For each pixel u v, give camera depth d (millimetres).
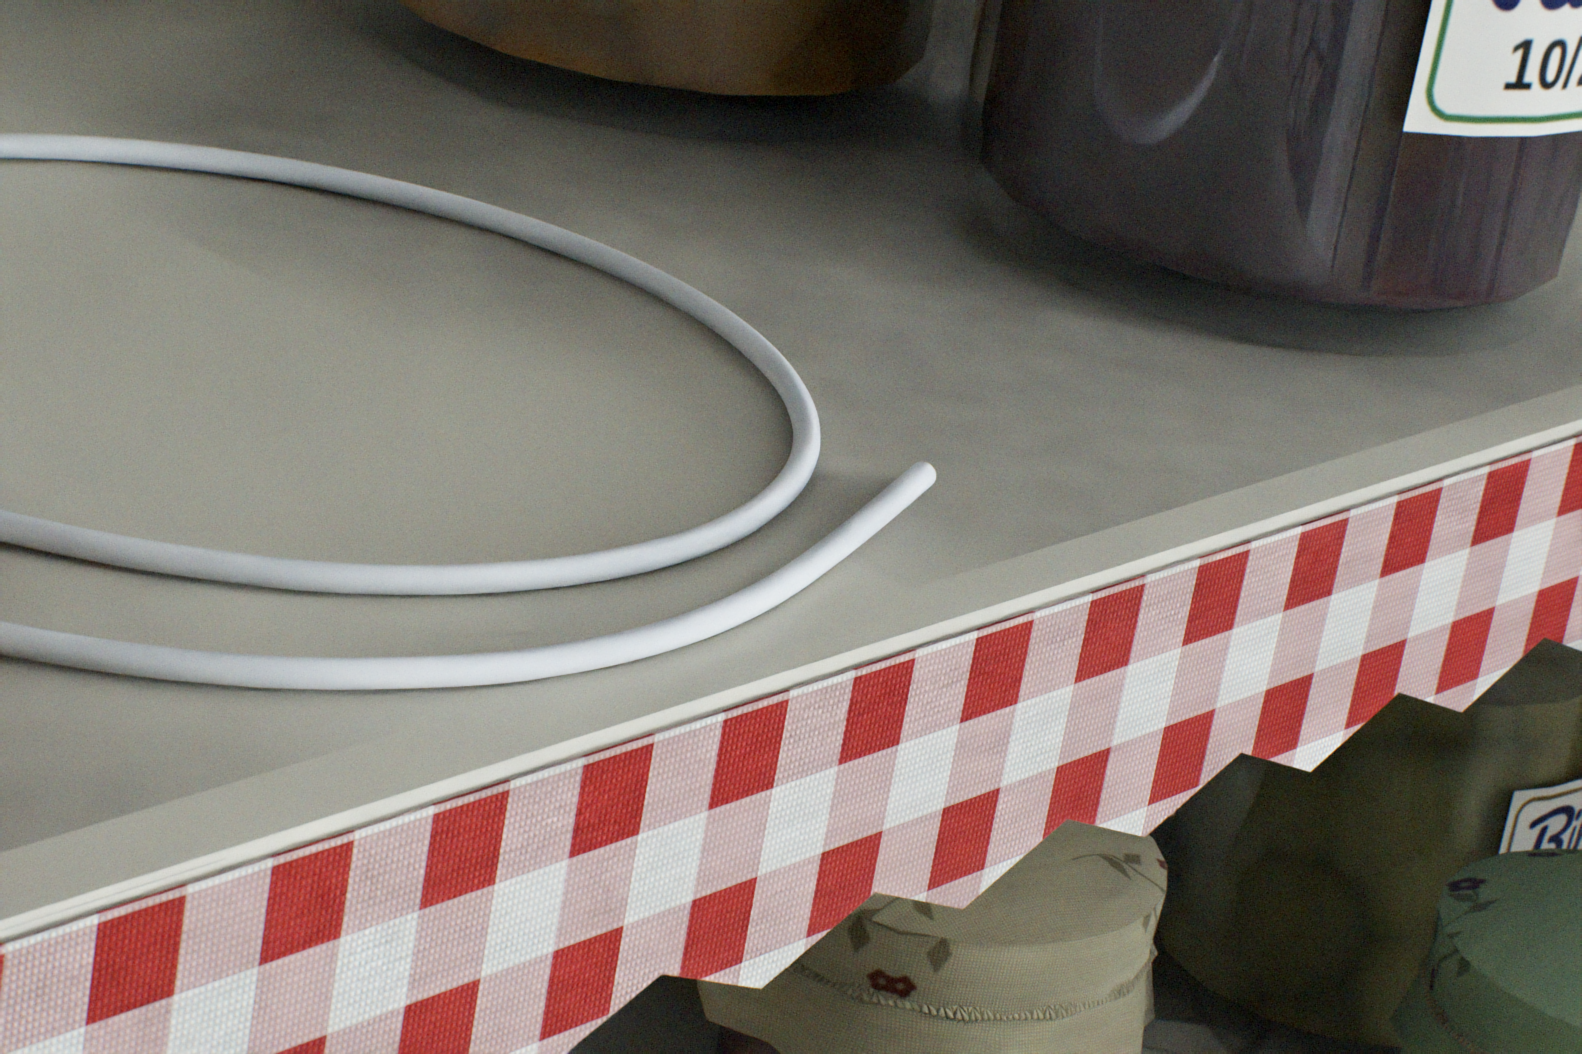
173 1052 474
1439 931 945
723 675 535
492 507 572
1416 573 648
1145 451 631
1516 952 927
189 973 471
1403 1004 968
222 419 584
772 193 712
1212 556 602
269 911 478
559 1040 527
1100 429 636
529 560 548
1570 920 941
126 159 670
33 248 632
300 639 525
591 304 649
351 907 488
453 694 518
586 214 687
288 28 751
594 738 514
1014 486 610
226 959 475
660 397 619
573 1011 527
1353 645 641
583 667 527
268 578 534
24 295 614
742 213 700
